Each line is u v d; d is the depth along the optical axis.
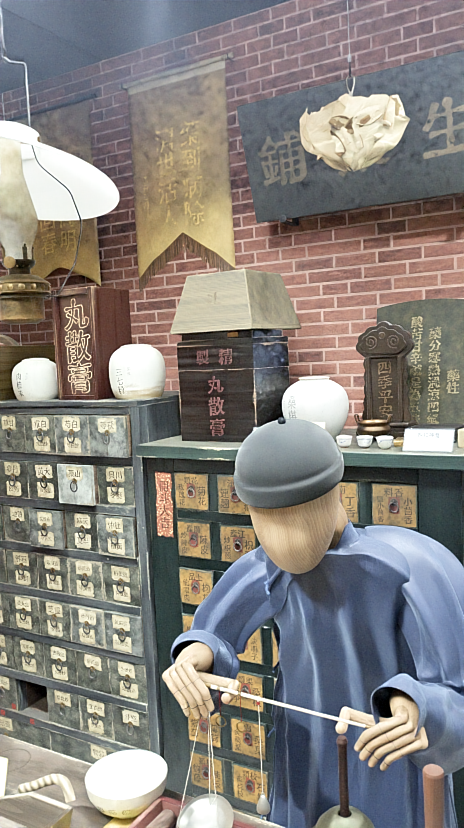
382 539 1.322
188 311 2.252
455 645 1.244
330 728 1.437
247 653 2.193
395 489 1.901
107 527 2.408
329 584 1.304
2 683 2.789
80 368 2.482
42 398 2.579
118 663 2.471
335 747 1.448
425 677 1.268
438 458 1.800
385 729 1.074
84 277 3.013
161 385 2.408
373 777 1.418
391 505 1.911
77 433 2.425
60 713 2.632
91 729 2.570
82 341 2.465
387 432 2.045
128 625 2.413
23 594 2.670
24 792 1.295
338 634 1.351
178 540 2.282
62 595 2.567
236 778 2.263
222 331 2.344
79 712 2.598
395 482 1.906
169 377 2.845
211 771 2.310
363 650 1.328
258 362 2.177
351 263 2.418
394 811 1.412
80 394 2.494
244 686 2.210
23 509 2.630
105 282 2.961
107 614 2.456
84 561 2.496
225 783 2.292
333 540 1.274
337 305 2.459
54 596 2.588
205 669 1.260
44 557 2.600
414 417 2.268
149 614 2.379
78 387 2.496
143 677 2.421
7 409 2.618
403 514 1.897
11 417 2.600
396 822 1.408
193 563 2.266
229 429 2.235
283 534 1.198
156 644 2.404
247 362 2.178
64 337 2.504
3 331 3.149
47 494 2.548
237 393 2.207
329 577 1.292
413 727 1.087
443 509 1.847
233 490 2.149
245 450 1.198
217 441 2.262
